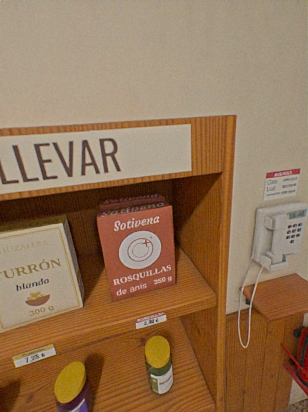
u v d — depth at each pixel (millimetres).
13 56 420
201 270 454
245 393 1033
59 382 468
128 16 447
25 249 325
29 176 241
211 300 392
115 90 483
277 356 1007
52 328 352
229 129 288
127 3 440
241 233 722
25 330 354
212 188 347
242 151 621
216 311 407
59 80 450
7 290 336
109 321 355
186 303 380
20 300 348
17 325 360
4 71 423
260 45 537
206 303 391
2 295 336
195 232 456
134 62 475
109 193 543
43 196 503
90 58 452
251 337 913
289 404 1189
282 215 650
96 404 518
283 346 966
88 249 577
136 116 513
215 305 399
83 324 354
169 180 574
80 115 481
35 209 507
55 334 341
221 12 491
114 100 489
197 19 482
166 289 419
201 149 286
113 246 359
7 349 326
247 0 497
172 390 530
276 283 810
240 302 800
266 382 1051
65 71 448
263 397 1085
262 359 984
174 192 570
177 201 555
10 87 433
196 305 386
